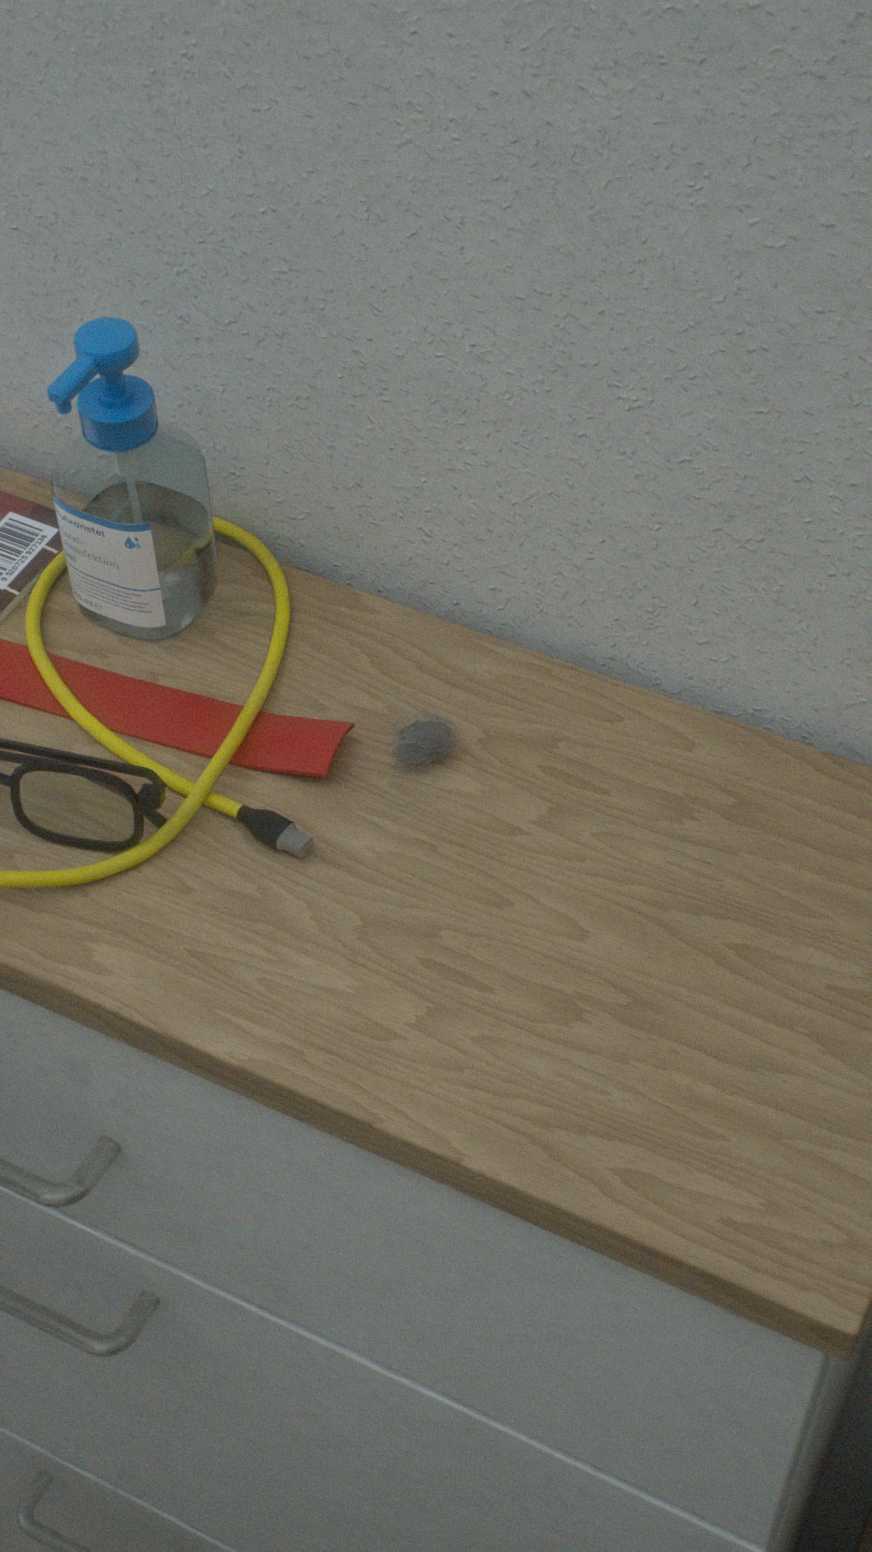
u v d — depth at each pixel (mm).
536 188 706
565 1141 702
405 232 747
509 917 766
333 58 707
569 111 677
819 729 829
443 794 807
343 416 831
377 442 832
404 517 857
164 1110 791
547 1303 751
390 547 874
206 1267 886
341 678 850
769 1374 708
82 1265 959
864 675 796
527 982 746
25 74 781
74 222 825
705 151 664
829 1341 663
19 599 883
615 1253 690
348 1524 1044
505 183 710
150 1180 847
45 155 806
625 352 738
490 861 784
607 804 802
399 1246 777
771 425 730
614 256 711
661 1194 688
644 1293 709
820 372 704
